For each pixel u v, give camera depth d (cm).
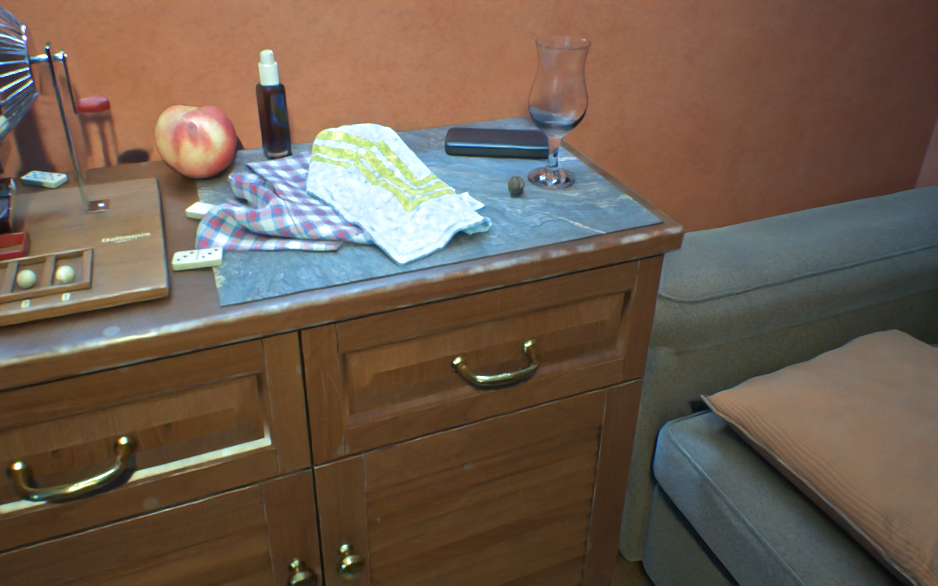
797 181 147.4
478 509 93.8
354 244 78.2
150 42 92.6
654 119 127.3
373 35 102.6
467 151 99.3
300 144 102.2
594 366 89.4
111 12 89.5
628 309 87.5
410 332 76.6
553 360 87.4
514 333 82.6
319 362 73.9
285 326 69.3
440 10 104.6
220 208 76.6
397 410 80.9
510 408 87.2
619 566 144.6
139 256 72.1
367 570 90.0
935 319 134.9
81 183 78.2
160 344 65.3
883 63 141.9
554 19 111.9
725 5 122.5
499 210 85.8
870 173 154.5
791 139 141.7
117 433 69.1
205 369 69.4
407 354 78.3
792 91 136.4
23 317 64.3
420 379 80.0
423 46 106.0
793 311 117.7
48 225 77.2
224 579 82.3
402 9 102.5
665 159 132.2
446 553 94.9
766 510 99.8
